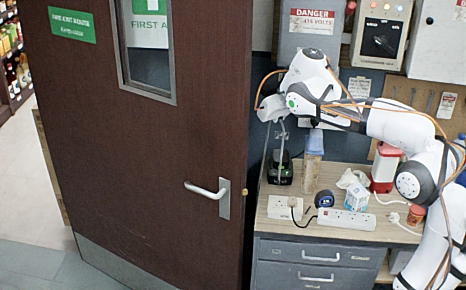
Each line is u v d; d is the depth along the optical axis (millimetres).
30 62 1715
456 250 1038
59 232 2633
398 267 1640
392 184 1668
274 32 1551
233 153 1383
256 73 1676
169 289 2069
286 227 1549
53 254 2486
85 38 1464
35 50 1655
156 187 1686
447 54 1396
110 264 2270
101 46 1443
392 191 1703
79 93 1640
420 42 1390
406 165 1012
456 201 984
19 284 2288
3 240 2551
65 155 1931
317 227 1548
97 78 1539
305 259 1593
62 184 2091
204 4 1154
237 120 1306
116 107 1565
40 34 1586
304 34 1427
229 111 1303
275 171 1724
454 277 1106
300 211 1560
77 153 1866
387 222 1563
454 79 1444
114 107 1571
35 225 2672
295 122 1777
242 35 1145
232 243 1623
